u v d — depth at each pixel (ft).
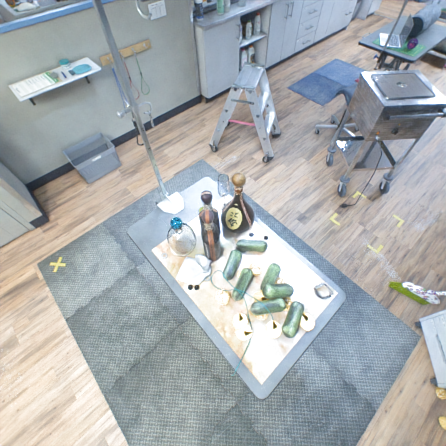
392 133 6.271
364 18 15.678
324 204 7.889
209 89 10.397
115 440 4.857
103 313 6.150
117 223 7.606
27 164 7.845
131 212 7.823
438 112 5.799
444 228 7.323
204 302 3.433
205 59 9.398
